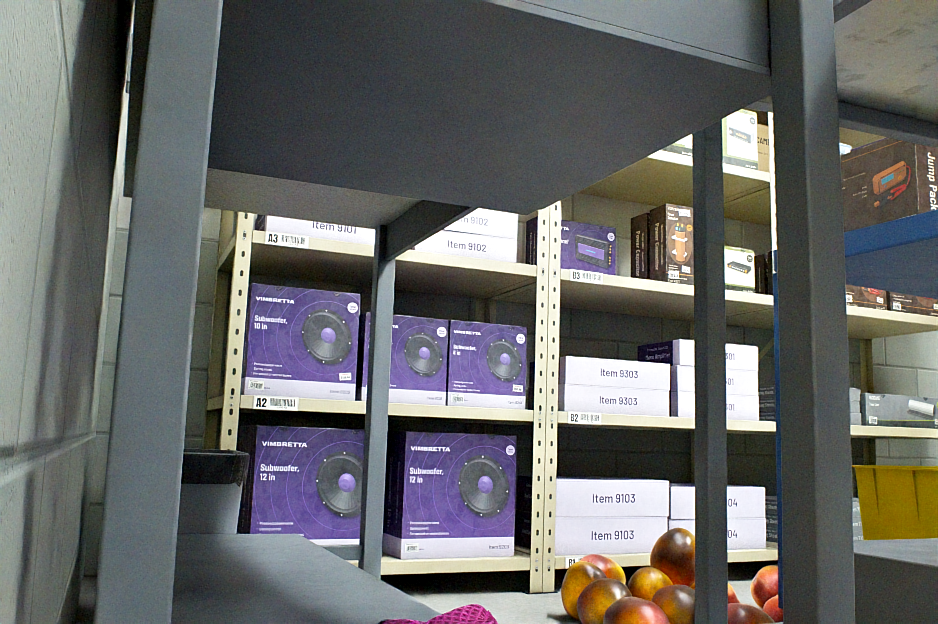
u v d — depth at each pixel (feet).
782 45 2.379
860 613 2.744
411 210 5.555
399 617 3.101
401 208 5.602
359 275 8.443
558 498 8.110
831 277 2.232
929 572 2.507
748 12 2.417
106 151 3.704
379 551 5.727
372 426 5.822
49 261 1.519
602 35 2.218
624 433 10.210
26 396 1.341
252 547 4.866
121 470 1.484
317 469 7.231
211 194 5.409
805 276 2.223
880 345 12.152
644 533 8.431
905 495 4.792
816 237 2.228
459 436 7.781
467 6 2.093
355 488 7.352
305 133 3.016
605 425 8.542
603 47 2.286
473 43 2.290
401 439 7.658
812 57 2.313
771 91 2.600
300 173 3.481
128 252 1.539
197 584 3.605
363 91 2.633
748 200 10.332
